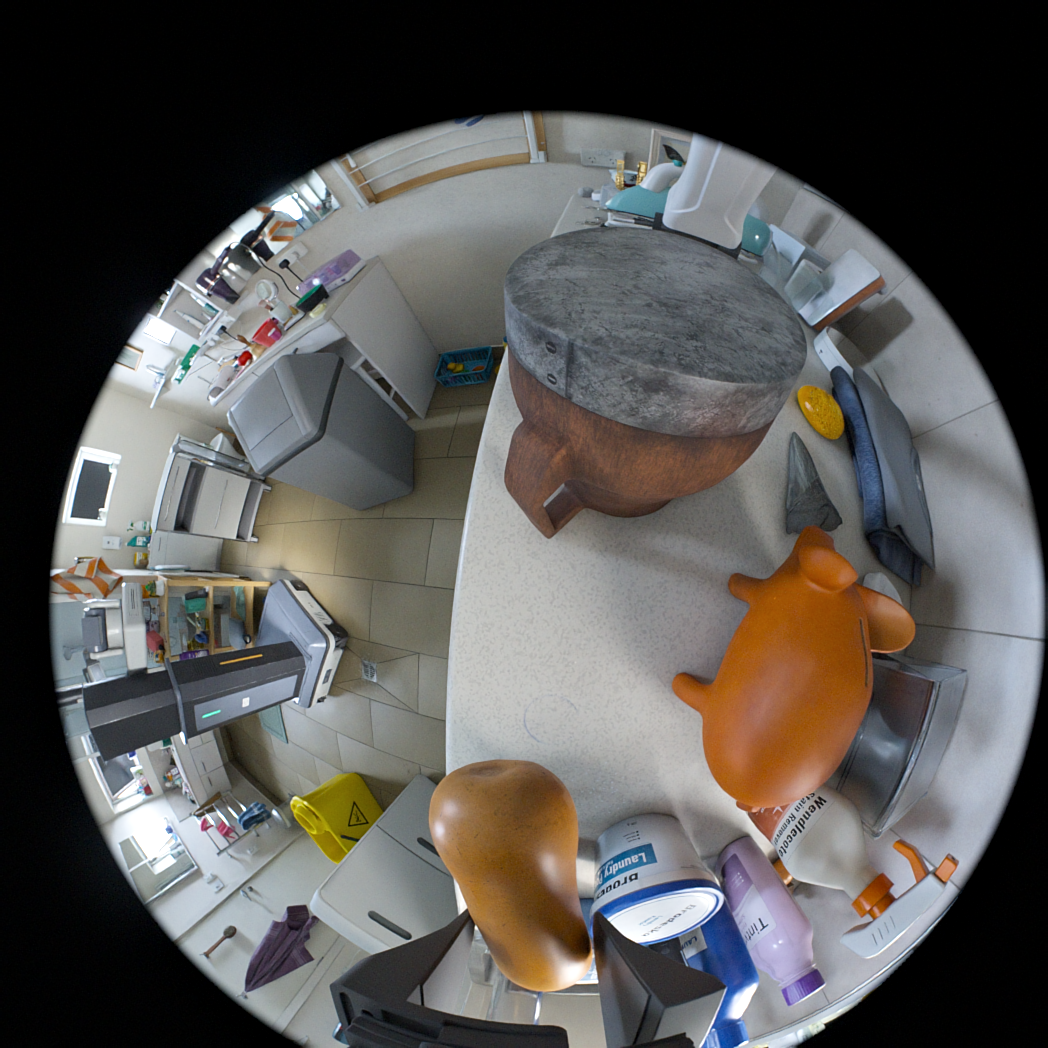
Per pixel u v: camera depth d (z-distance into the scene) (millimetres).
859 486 179
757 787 107
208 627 802
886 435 122
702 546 212
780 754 99
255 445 462
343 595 1209
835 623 96
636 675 222
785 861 122
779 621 124
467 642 232
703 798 222
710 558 212
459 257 431
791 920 77
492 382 1095
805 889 189
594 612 222
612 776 228
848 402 147
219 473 756
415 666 1190
